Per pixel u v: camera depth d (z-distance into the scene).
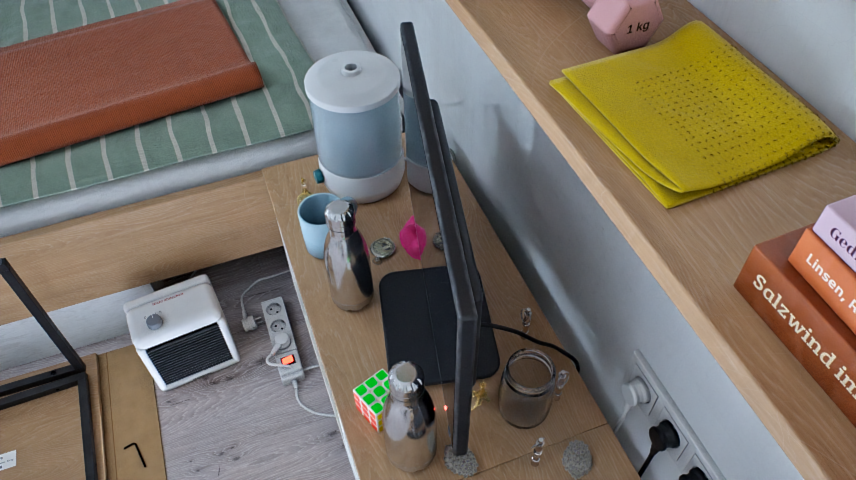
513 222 1.288
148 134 1.481
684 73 0.557
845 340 0.353
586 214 0.992
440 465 0.991
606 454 0.998
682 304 0.432
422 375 0.838
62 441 1.544
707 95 0.538
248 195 1.545
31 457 1.519
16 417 1.584
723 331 0.405
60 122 1.426
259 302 1.825
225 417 1.607
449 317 0.748
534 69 0.579
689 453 0.879
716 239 0.452
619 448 1.004
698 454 0.858
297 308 1.811
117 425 1.589
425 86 0.911
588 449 1.004
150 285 1.671
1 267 1.349
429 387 1.074
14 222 1.415
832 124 0.528
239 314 1.801
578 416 1.038
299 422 1.597
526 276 1.303
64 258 1.482
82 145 1.463
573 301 1.124
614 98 0.535
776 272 0.386
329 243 1.056
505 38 0.610
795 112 0.505
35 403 1.608
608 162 0.502
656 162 0.484
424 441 0.909
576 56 0.591
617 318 0.990
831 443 0.358
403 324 1.137
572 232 1.054
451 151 1.444
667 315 0.856
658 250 0.447
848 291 0.351
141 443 1.559
